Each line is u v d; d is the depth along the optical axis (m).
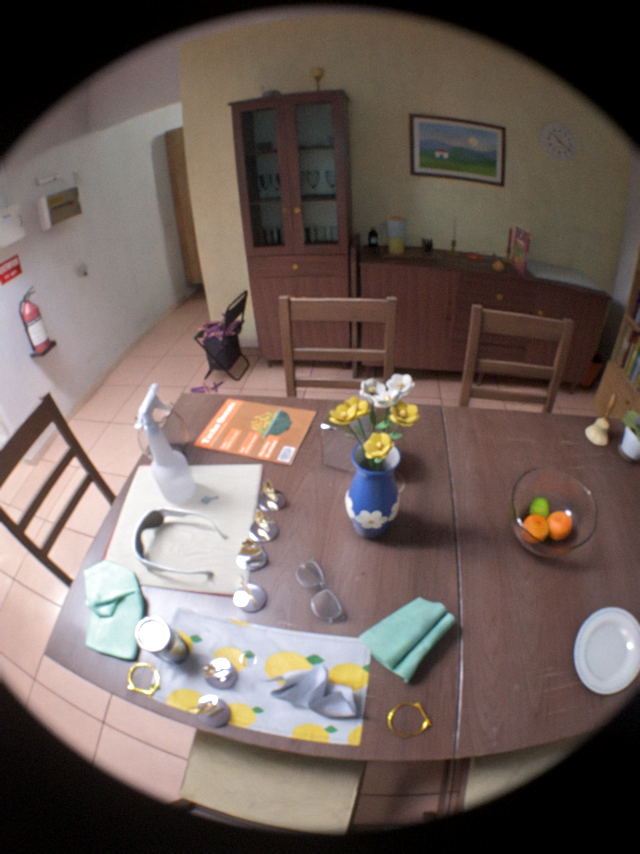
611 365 1.828
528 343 2.066
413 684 0.487
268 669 0.520
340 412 0.573
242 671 0.515
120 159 2.257
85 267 2.195
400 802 0.674
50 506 1.706
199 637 0.562
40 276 1.813
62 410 2.232
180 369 2.740
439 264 1.925
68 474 1.907
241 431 0.989
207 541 0.729
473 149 1.707
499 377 2.474
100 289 2.497
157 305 3.396
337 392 2.404
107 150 2.053
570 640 0.488
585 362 2.051
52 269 1.913
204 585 0.648
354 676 0.507
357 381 1.402
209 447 0.946
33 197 1.512
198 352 2.927
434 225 2.120
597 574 0.581
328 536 0.736
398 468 0.869
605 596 0.537
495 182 1.818
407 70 1.428
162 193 3.046
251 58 1.448
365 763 0.570
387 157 1.871
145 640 0.468
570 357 2.057
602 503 0.719
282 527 0.757
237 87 1.606
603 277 2.032
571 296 1.800
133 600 0.587
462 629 0.556
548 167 1.654
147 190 2.788
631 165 1.378
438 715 0.435
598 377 2.398
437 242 2.193
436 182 1.925
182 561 0.689
